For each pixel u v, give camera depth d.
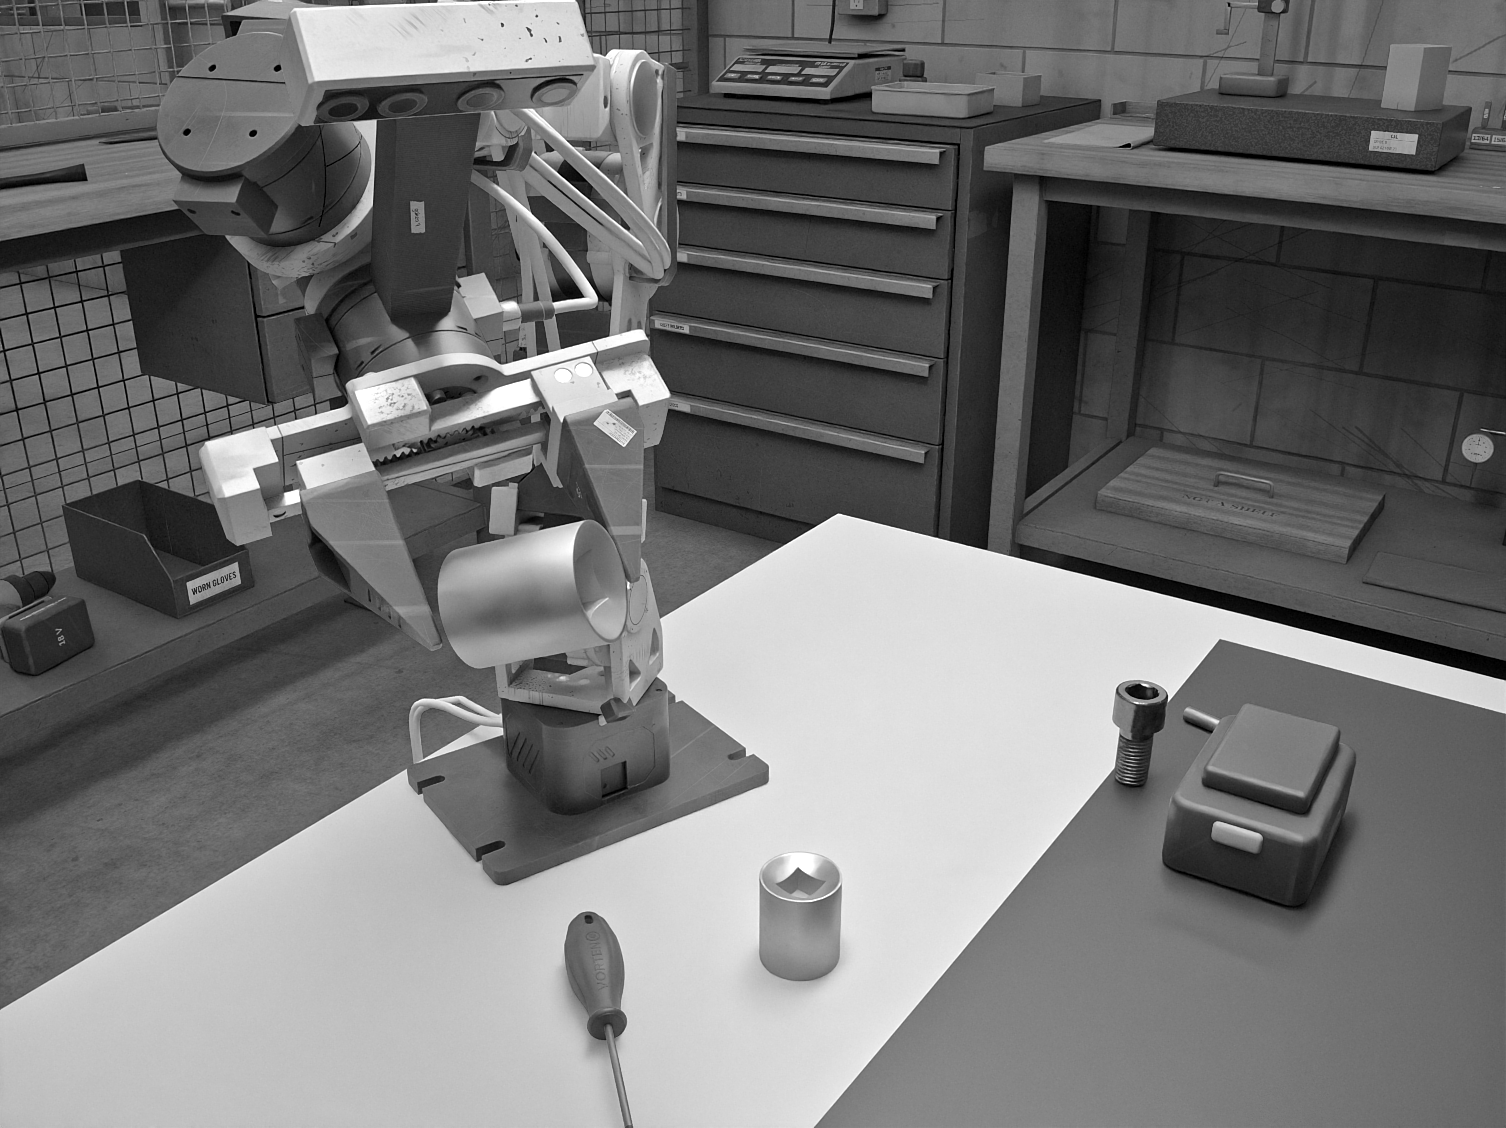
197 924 0.699
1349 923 0.694
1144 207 2.300
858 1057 0.616
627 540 0.461
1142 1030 0.626
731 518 3.115
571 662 0.741
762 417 2.910
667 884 0.732
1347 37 2.645
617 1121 0.582
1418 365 2.781
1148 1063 0.607
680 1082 0.602
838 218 2.672
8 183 1.683
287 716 2.370
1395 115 2.125
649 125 0.684
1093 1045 0.618
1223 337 2.991
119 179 1.738
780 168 2.706
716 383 2.982
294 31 0.381
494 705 2.406
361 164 0.468
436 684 2.475
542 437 0.494
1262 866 0.703
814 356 2.778
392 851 0.758
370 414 0.452
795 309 2.801
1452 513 2.687
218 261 1.973
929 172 2.530
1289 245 2.845
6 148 2.064
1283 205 2.172
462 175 0.445
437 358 0.468
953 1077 0.601
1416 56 2.162
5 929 1.841
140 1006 0.643
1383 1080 0.594
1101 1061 0.608
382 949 0.683
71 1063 0.608
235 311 1.990
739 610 1.036
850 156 2.610
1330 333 2.859
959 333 2.632
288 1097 0.592
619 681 0.749
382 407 0.455
